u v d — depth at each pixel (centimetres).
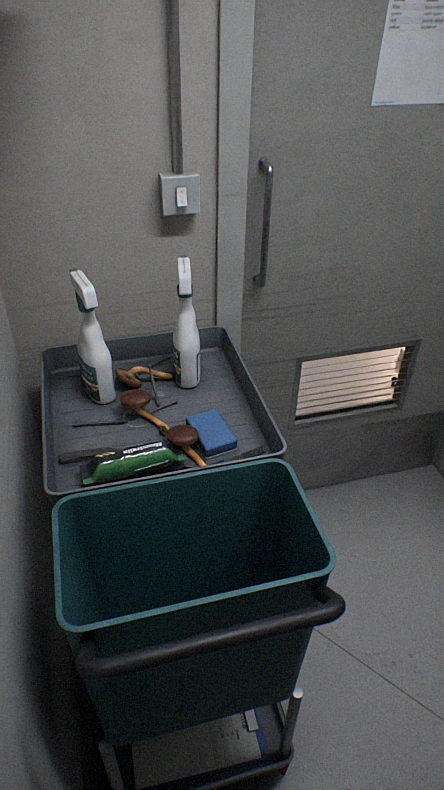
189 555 108.0
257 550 112.8
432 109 133.6
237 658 91.6
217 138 113.4
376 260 156.1
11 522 92.4
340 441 199.9
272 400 179.0
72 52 98.4
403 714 151.0
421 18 120.4
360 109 129.2
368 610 174.7
